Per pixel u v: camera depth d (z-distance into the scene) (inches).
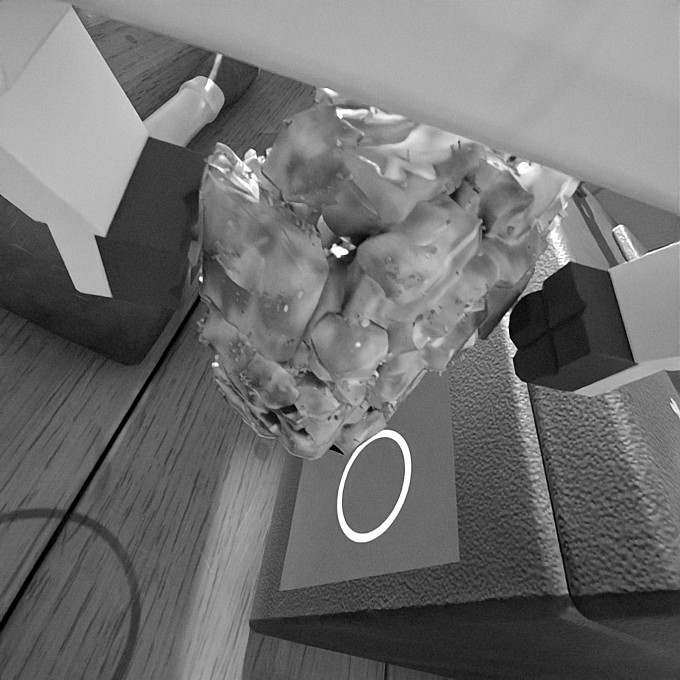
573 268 2.84
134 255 2.02
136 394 7.24
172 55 12.63
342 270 2.21
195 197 2.23
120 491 6.37
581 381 2.91
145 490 6.58
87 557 5.74
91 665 5.24
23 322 6.64
